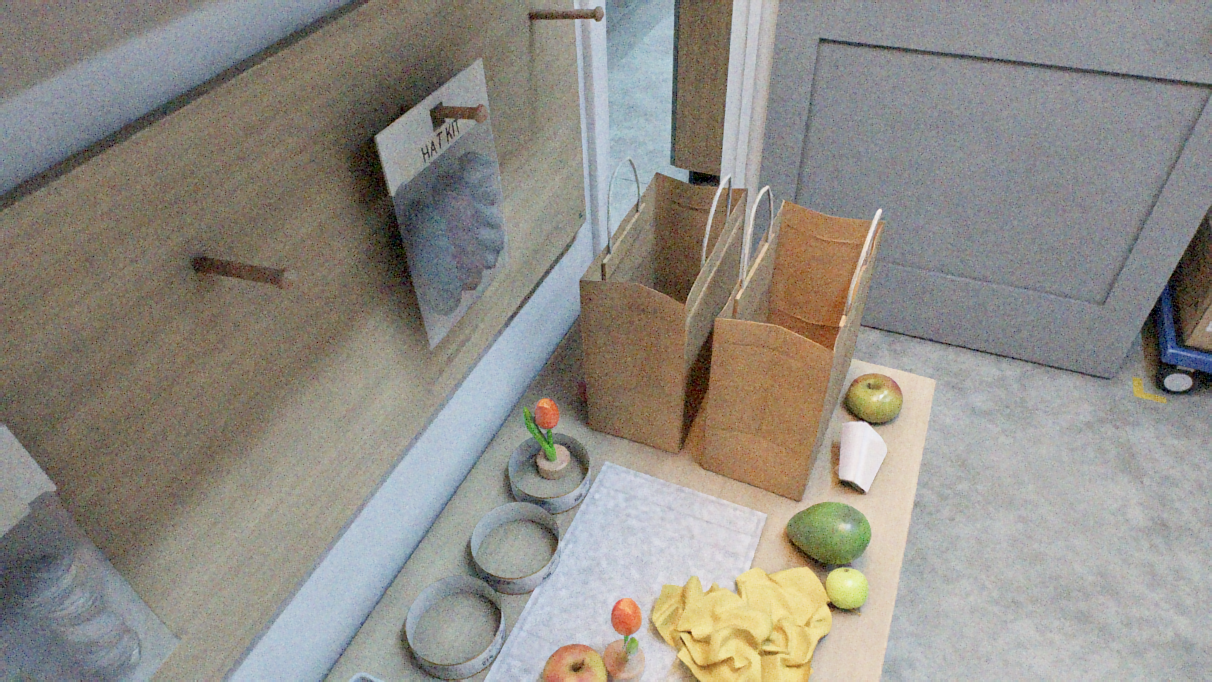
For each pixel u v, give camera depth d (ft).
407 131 1.953
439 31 2.149
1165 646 5.248
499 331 3.090
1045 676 5.138
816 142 6.743
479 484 3.077
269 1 1.670
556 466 3.044
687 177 9.978
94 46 1.351
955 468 6.427
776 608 2.634
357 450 2.295
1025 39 5.579
